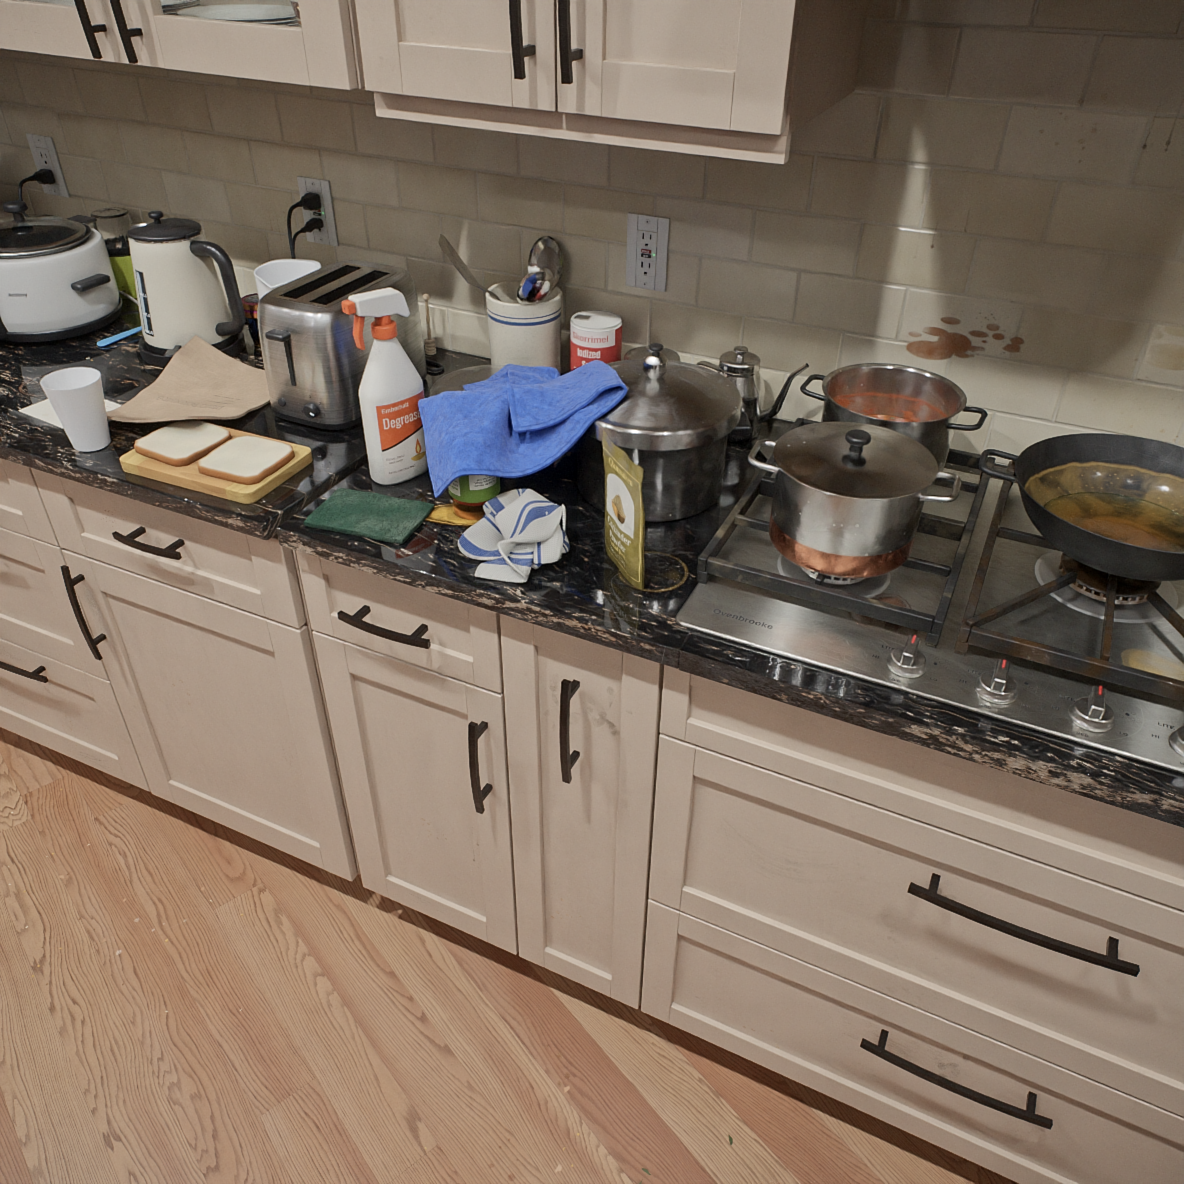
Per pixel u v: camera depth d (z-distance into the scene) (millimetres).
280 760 1725
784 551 1190
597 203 1556
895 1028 1377
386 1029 1720
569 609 1192
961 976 1264
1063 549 1141
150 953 1838
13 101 1984
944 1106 1422
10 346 1822
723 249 1507
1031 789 1051
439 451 1299
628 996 1622
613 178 1524
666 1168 1542
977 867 1143
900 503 1106
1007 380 1427
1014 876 1126
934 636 1121
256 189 1835
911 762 1114
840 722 1117
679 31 1076
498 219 1648
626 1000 1631
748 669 1105
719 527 1346
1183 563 1062
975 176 1307
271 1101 1621
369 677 1466
